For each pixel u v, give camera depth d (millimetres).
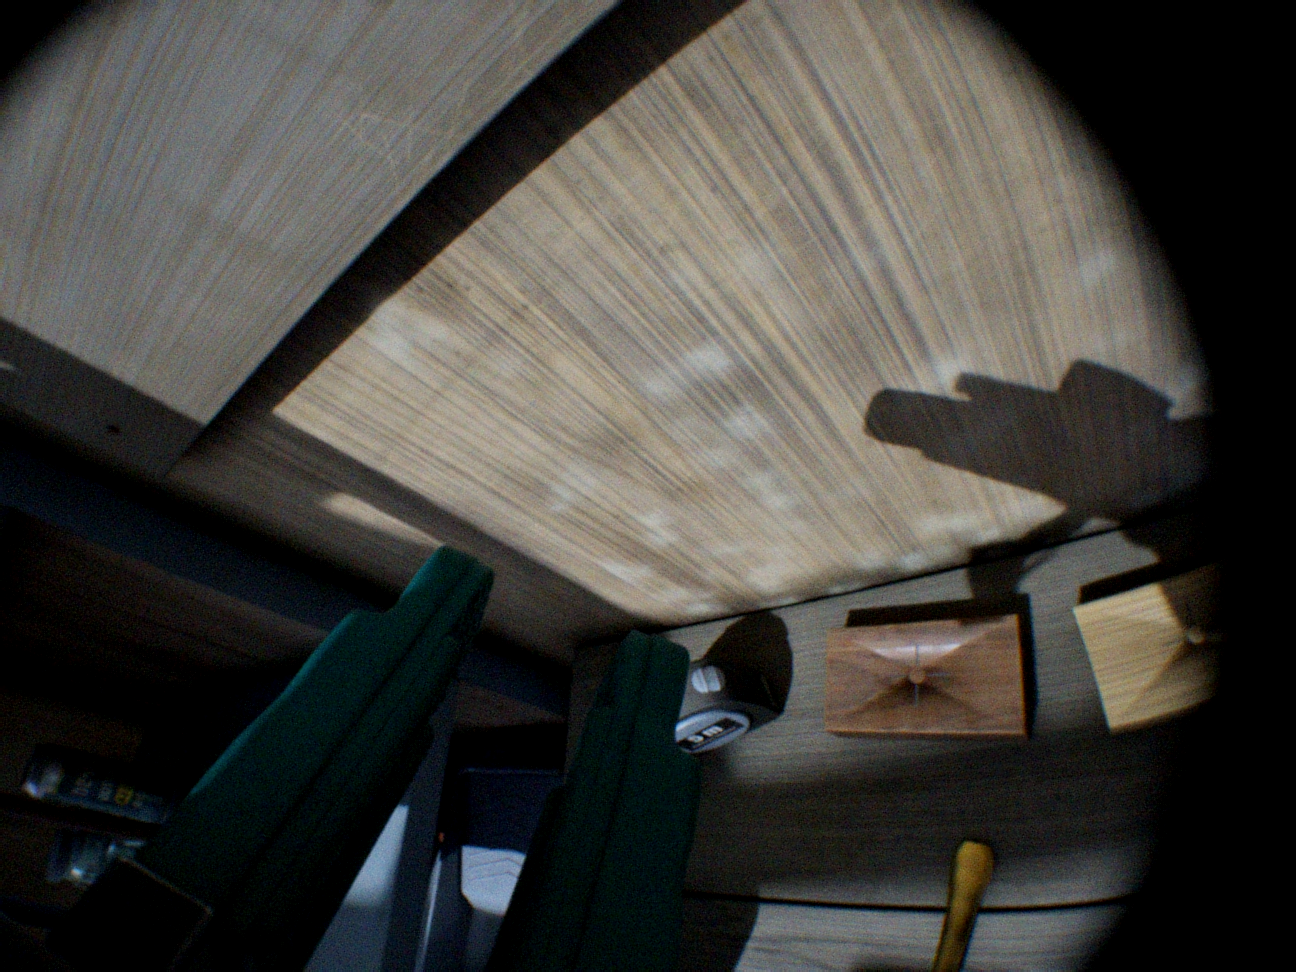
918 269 185
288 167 160
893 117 146
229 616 580
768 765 372
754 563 371
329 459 322
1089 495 271
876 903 298
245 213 174
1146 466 246
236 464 337
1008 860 263
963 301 193
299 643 631
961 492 285
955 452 260
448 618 95
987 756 289
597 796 77
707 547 361
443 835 837
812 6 126
